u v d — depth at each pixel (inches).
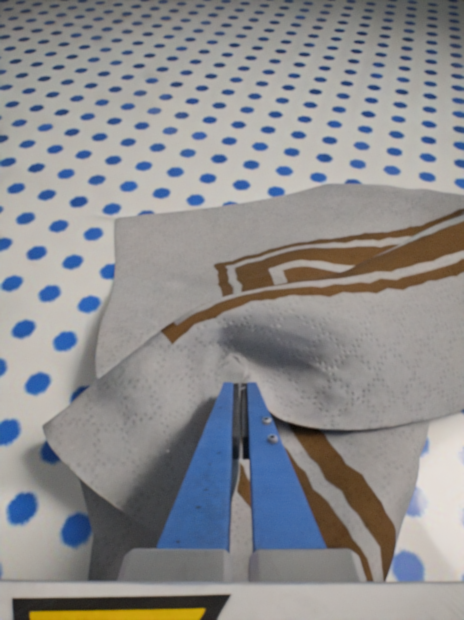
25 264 8.64
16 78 13.71
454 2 18.32
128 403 5.29
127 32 16.02
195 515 3.12
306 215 9.23
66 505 5.86
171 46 15.21
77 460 5.20
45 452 6.31
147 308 7.03
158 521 5.19
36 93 13.07
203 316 5.32
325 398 5.84
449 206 8.79
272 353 5.84
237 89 13.21
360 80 13.63
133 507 5.22
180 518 3.09
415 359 5.95
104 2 18.09
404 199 9.00
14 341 7.50
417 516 5.78
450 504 5.88
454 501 5.90
